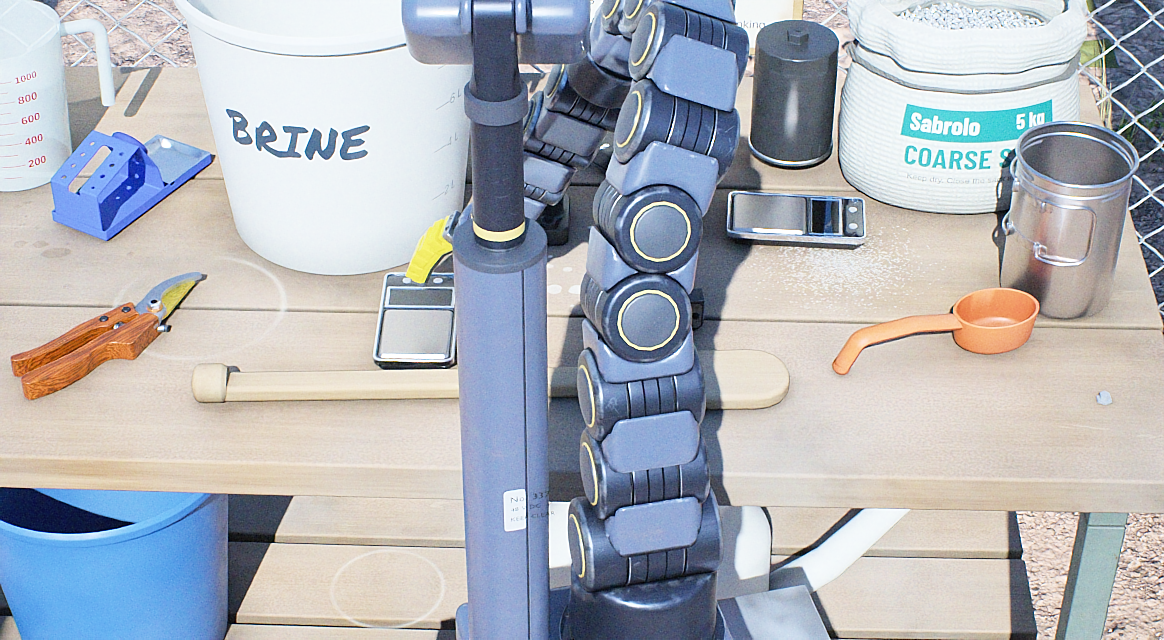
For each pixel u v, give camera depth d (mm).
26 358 1758
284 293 1861
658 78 1313
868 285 1872
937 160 1908
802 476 1676
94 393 1752
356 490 1698
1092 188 1742
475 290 1201
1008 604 2234
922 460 1688
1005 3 1965
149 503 2241
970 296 1806
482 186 1172
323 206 1826
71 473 1698
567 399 1748
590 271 1355
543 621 1372
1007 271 1842
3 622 2209
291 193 1823
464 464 1295
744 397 1727
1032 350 1800
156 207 1965
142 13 3668
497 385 1238
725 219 1951
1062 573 2584
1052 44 1855
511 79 1132
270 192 1832
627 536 1386
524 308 1210
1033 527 2649
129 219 1936
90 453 1692
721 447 1701
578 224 1944
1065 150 1837
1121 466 1682
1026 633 2203
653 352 1336
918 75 1877
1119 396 1751
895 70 1891
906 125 1899
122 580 2001
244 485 1699
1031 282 1818
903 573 2271
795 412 1735
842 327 1824
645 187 1312
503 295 1199
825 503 1691
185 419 1726
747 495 1688
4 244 1919
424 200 1860
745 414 1733
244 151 1817
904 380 1768
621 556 1394
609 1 1435
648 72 1328
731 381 1740
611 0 1432
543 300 1222
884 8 1875
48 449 1696
